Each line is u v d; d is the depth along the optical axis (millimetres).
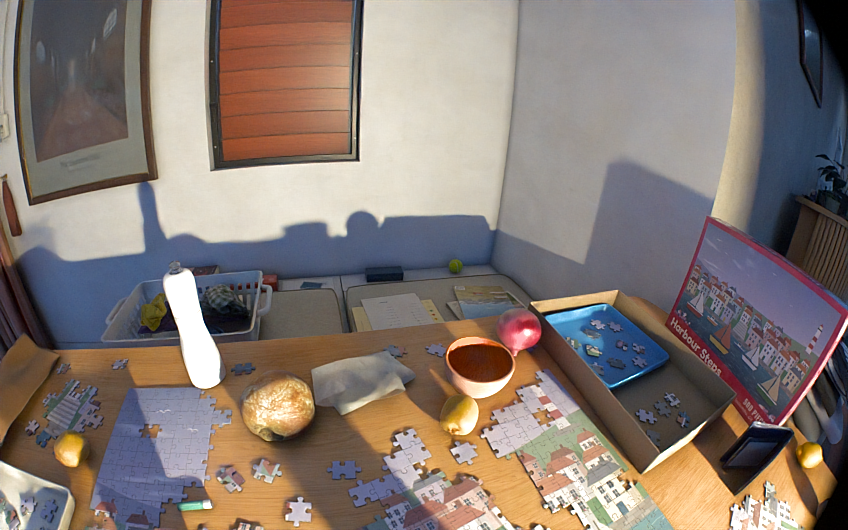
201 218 1194
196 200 1156
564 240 1077
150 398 380
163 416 358
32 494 173
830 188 762
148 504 242
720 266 437
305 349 522
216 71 1012
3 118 630
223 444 343
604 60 743
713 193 508
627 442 333
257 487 300
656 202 681
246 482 303
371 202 1348
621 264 828
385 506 297
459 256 1574
